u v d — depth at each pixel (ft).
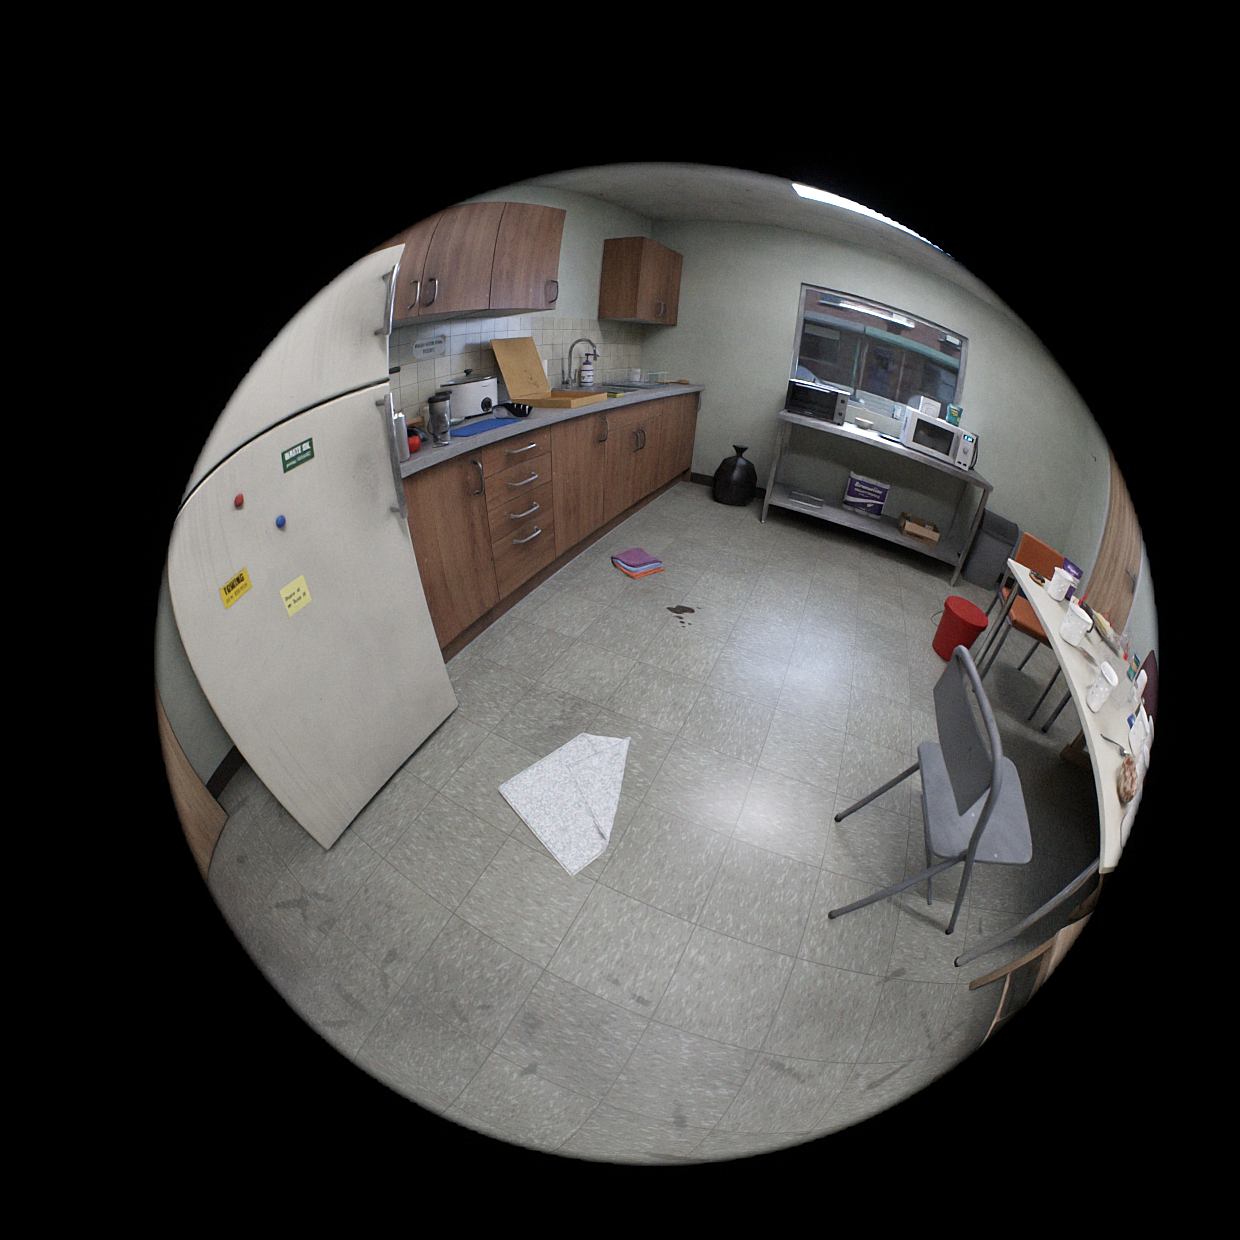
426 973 2.763
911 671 6.379
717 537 9.380
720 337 9.227
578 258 6.178
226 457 1.435
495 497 5.208
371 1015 2.204
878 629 7.197
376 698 3.684
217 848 2.718
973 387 7.048
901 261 5.435
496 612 6.449
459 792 4.278
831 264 6.582
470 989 2.750
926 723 5.514
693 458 11.790
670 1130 1.809
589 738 4.930
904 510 10.077
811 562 8.899
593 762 4.723
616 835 4.111
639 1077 2.308
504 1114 1.723
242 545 1.861
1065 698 4.918
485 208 2.578
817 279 7.093
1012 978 2.418
